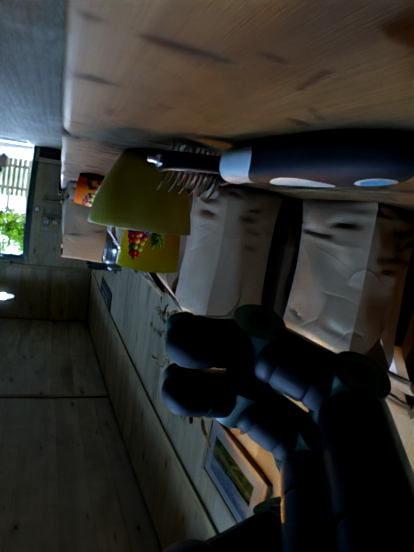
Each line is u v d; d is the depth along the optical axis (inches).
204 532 63.29
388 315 16.66
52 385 165.82
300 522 2.27
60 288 267.01
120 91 5.84
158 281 38.46
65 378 176.10
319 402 2.70
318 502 2.34
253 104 5.57
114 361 158.70
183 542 2.46
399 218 15.80
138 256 16.38
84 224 46.16
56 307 268.21
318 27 2.99
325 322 17.69
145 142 10.71
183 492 74.43
